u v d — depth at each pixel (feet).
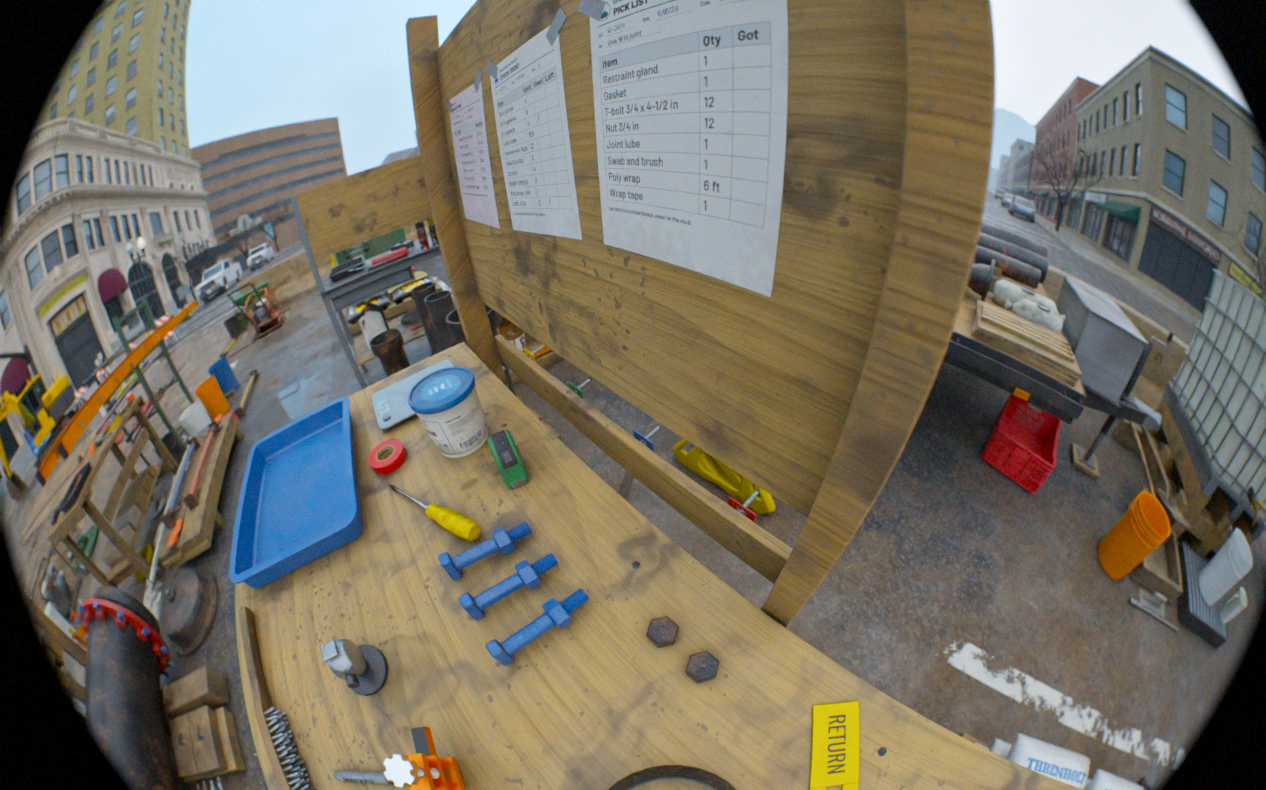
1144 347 2.081
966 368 3.698
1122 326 2.390
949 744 0.570
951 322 0.445
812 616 3.405
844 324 0.792
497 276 2.399
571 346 1.948
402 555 1.419
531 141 1.403
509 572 1.392
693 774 0.696
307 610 1.075
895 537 4.036
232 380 8.144
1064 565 2.740
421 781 0.477
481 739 0.798
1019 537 3.431
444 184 2.345
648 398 1.589
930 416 5.856
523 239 1.856
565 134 1.219
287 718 0.605
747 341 1.048
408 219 6.372
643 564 1.423
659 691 0.985
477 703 0.913
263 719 0.504
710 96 0.753
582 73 1.004
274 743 0.446
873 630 3.096
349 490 1.533
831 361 0.861
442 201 2.396
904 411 0.565
